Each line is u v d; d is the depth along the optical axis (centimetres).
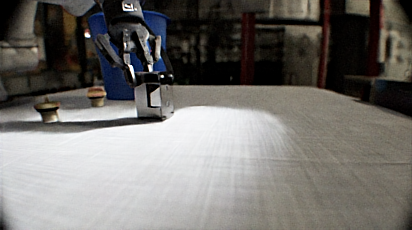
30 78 171.8
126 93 62.2
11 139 27.4
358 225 11.4
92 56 260.5
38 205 13.3
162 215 13.0
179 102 57.8
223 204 14.1
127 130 31.6
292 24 561.8
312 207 13.4
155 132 30.4
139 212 13.3
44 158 21.2
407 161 19.1
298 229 11.5
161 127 33.0
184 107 50.1
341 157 21.0
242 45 311.5
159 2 304.3
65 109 50.4
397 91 50.9
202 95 72.6
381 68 332.9
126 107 51.1
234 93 77.4
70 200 14.2
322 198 14.3
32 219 11.8
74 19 244.9
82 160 21.0
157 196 15.0
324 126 32.6
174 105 53.0
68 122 37.0
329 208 13.2
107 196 14.9
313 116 39.6
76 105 56.0
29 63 64.2
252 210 13.4
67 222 11.9
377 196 14.0
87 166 19.6
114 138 27.9
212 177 17.7
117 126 33.9
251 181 17.0
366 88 192.5
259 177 17.6
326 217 12.4
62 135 29.3
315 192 15.1
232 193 15.3
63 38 447.1
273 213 13.1
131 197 14.9
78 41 244.4
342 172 17.9
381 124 33.5
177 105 53.0
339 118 37.9
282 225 12.0
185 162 20.5
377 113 42.4
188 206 13.9
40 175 17.5
